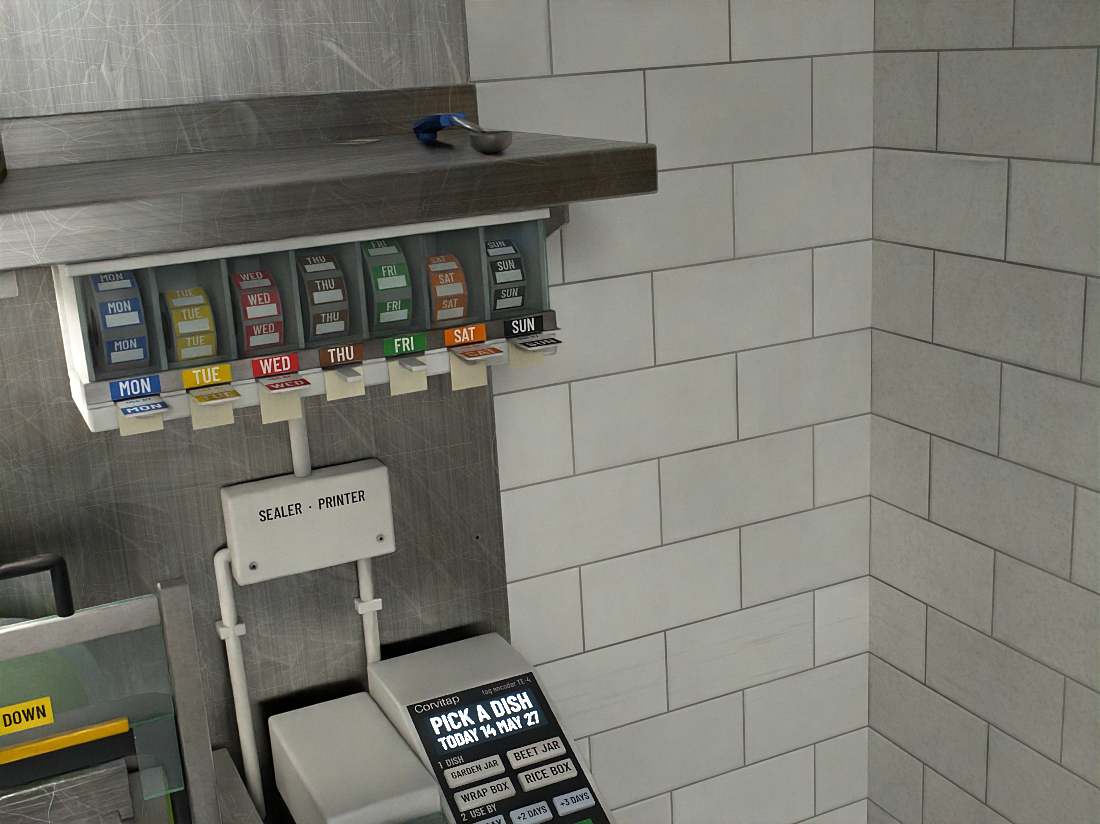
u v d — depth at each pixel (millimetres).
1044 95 1207
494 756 1168
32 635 906
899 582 1519
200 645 1223
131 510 1168
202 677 1231
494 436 1307
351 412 1236
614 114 1292
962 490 1396
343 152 1024
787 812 1597
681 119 1325
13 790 1098
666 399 1391
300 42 1141
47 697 921
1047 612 1314
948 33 1303
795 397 1464
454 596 1327
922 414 1434
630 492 1397
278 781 1250
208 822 990
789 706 1561
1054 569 1295
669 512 1425
